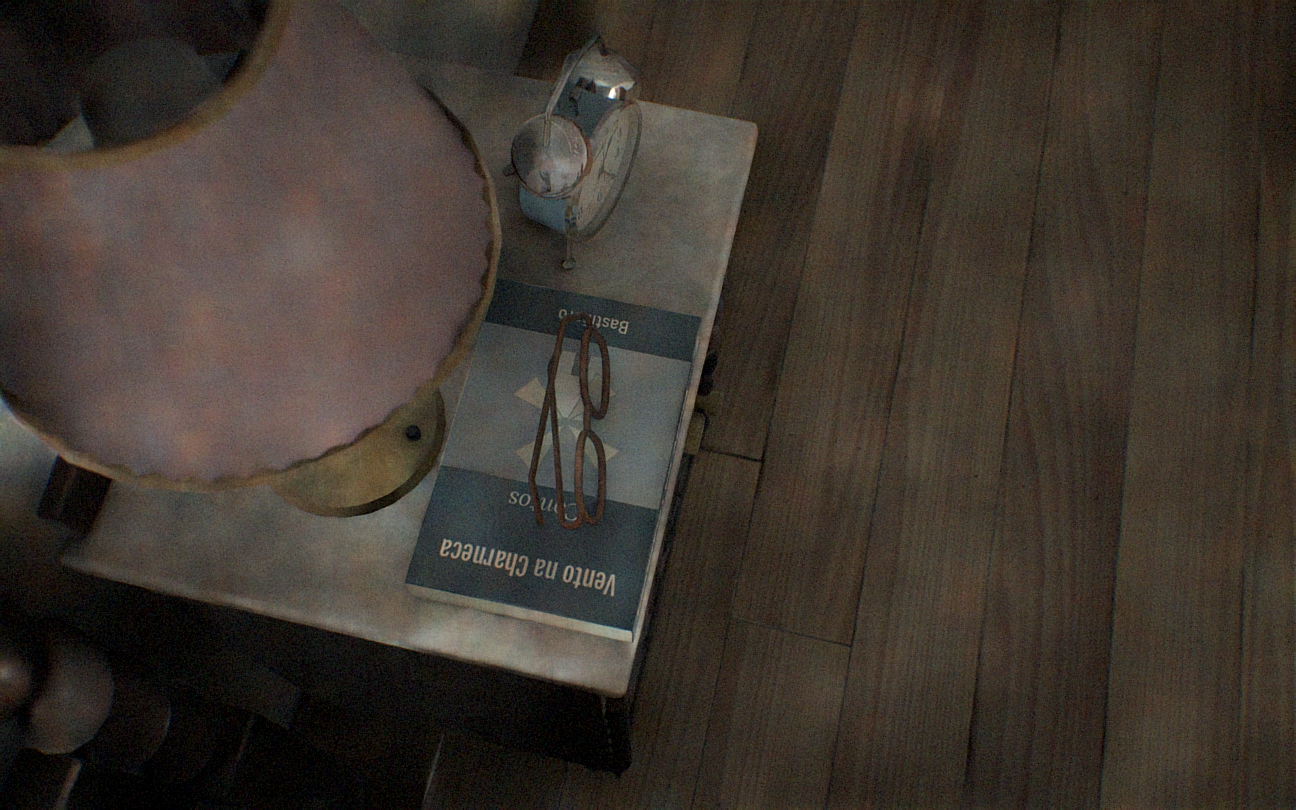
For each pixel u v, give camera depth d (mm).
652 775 1309
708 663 1357
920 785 1305
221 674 1038
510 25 1510
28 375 468
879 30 1717
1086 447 1461
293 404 469
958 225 1588
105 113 427
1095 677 1351
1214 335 1521
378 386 490
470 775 1310
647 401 710
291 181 413
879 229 1586
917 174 1620
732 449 1461
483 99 835
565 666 678
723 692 1344
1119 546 1412
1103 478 1445
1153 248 1572
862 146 1638
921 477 1446
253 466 488
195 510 715
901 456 1457
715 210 799
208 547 706
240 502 717
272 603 693
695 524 1423
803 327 1528
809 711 1336
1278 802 1299
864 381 1497
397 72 497
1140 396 1488
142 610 870
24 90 514
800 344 1518
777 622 1376
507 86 839
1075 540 1415
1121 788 1304
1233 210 1594
